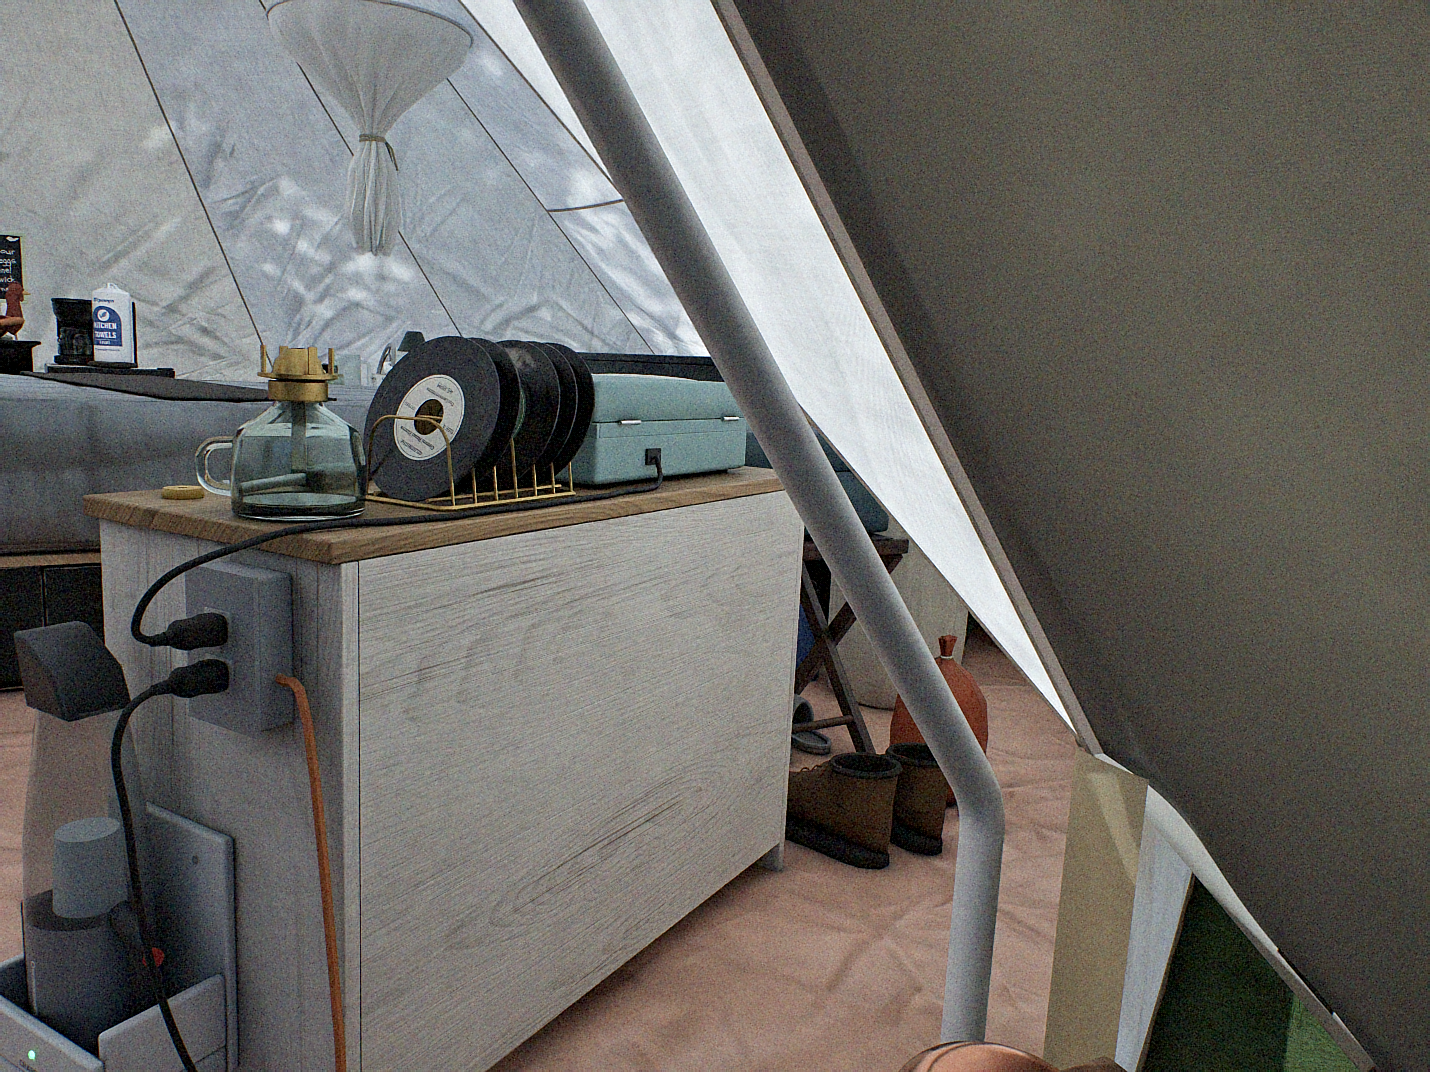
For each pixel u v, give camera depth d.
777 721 1.573
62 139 4.104
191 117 4.063
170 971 1.015
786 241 0.519
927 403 0.488
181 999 0.931
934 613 2.406
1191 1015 1.326
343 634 0.852
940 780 1.699
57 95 3.945
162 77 3.928
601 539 1.137
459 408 1.034
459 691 0.976
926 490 0.561
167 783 1.003
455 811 0.991
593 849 1.197
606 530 1.143
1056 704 0.586
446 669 0.958
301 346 5.183
